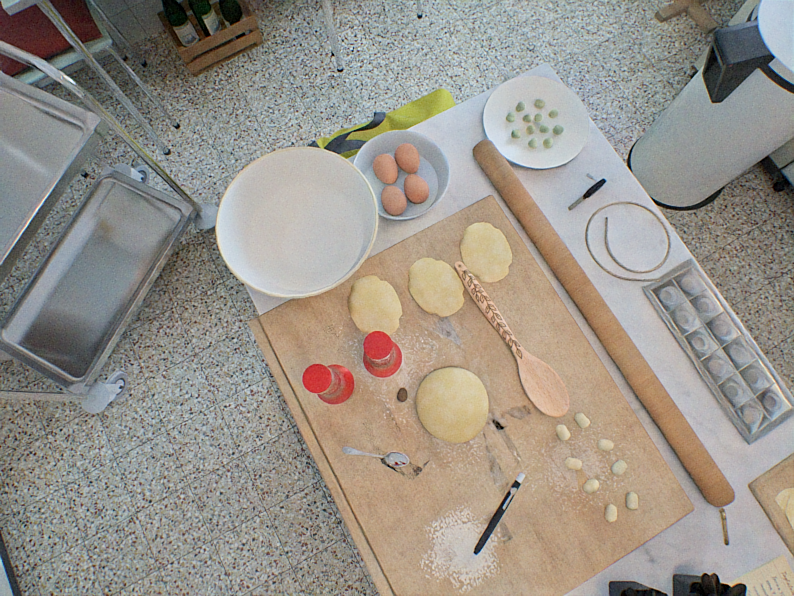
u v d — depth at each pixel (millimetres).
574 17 1900
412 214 787
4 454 1514
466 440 650
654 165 1571
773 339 1562
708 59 1180
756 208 1680
